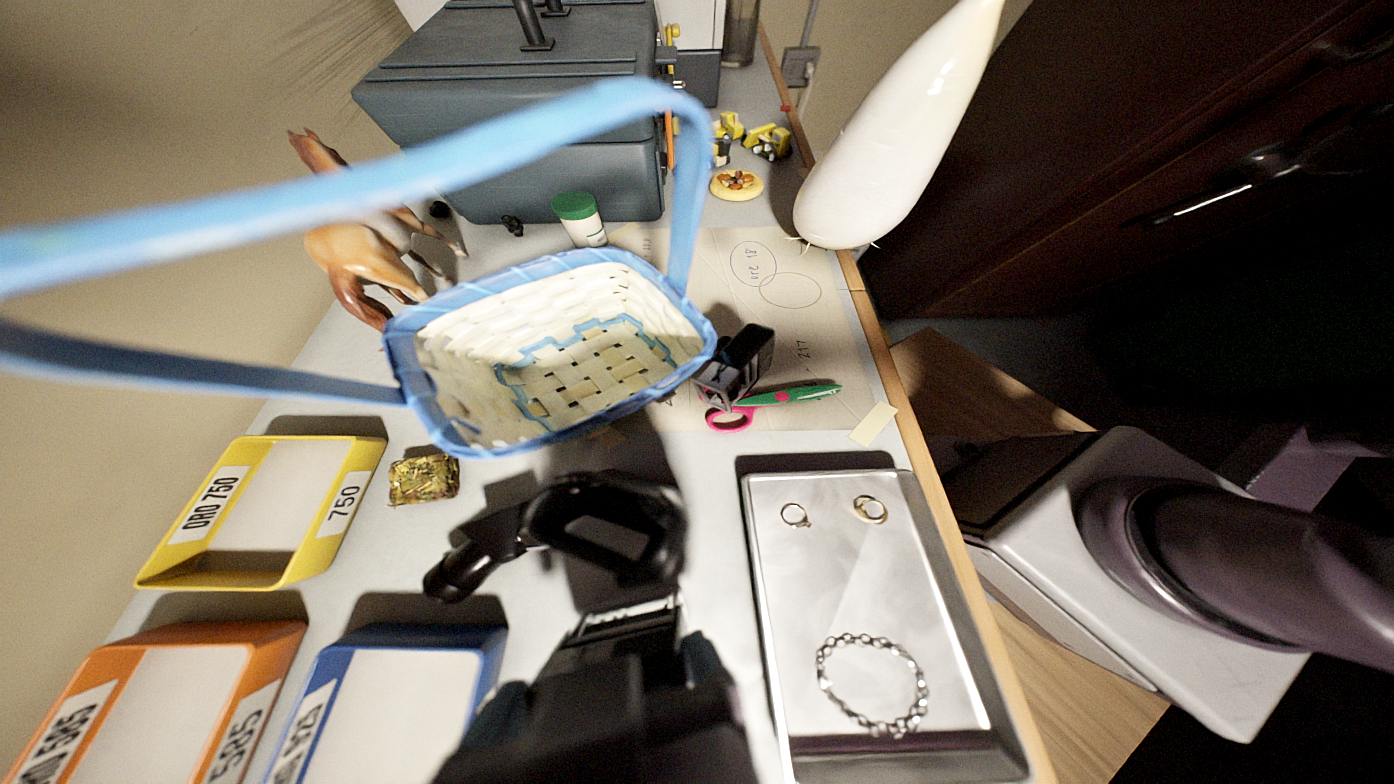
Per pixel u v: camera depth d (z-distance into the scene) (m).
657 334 0.275
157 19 0.241
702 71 0.488
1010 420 0.434
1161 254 0.882
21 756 0.161
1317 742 0.746
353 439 0.239
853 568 0.214
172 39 0.248
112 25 0.221
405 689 0.188
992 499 0.267
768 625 0.187
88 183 0.211
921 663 0.191
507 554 0.197
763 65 0.625
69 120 0.205
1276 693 0.183
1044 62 0.708
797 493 0.238
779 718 0.168
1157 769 0.730
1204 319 1.004
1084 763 0.281
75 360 0.073
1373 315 0.744
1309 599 0.146
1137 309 1.370
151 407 0.234
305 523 0.233
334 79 0.363
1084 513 0.224
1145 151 0.580
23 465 0.188
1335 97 0.493
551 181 0.337
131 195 0.228
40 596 0.193
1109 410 1.152
